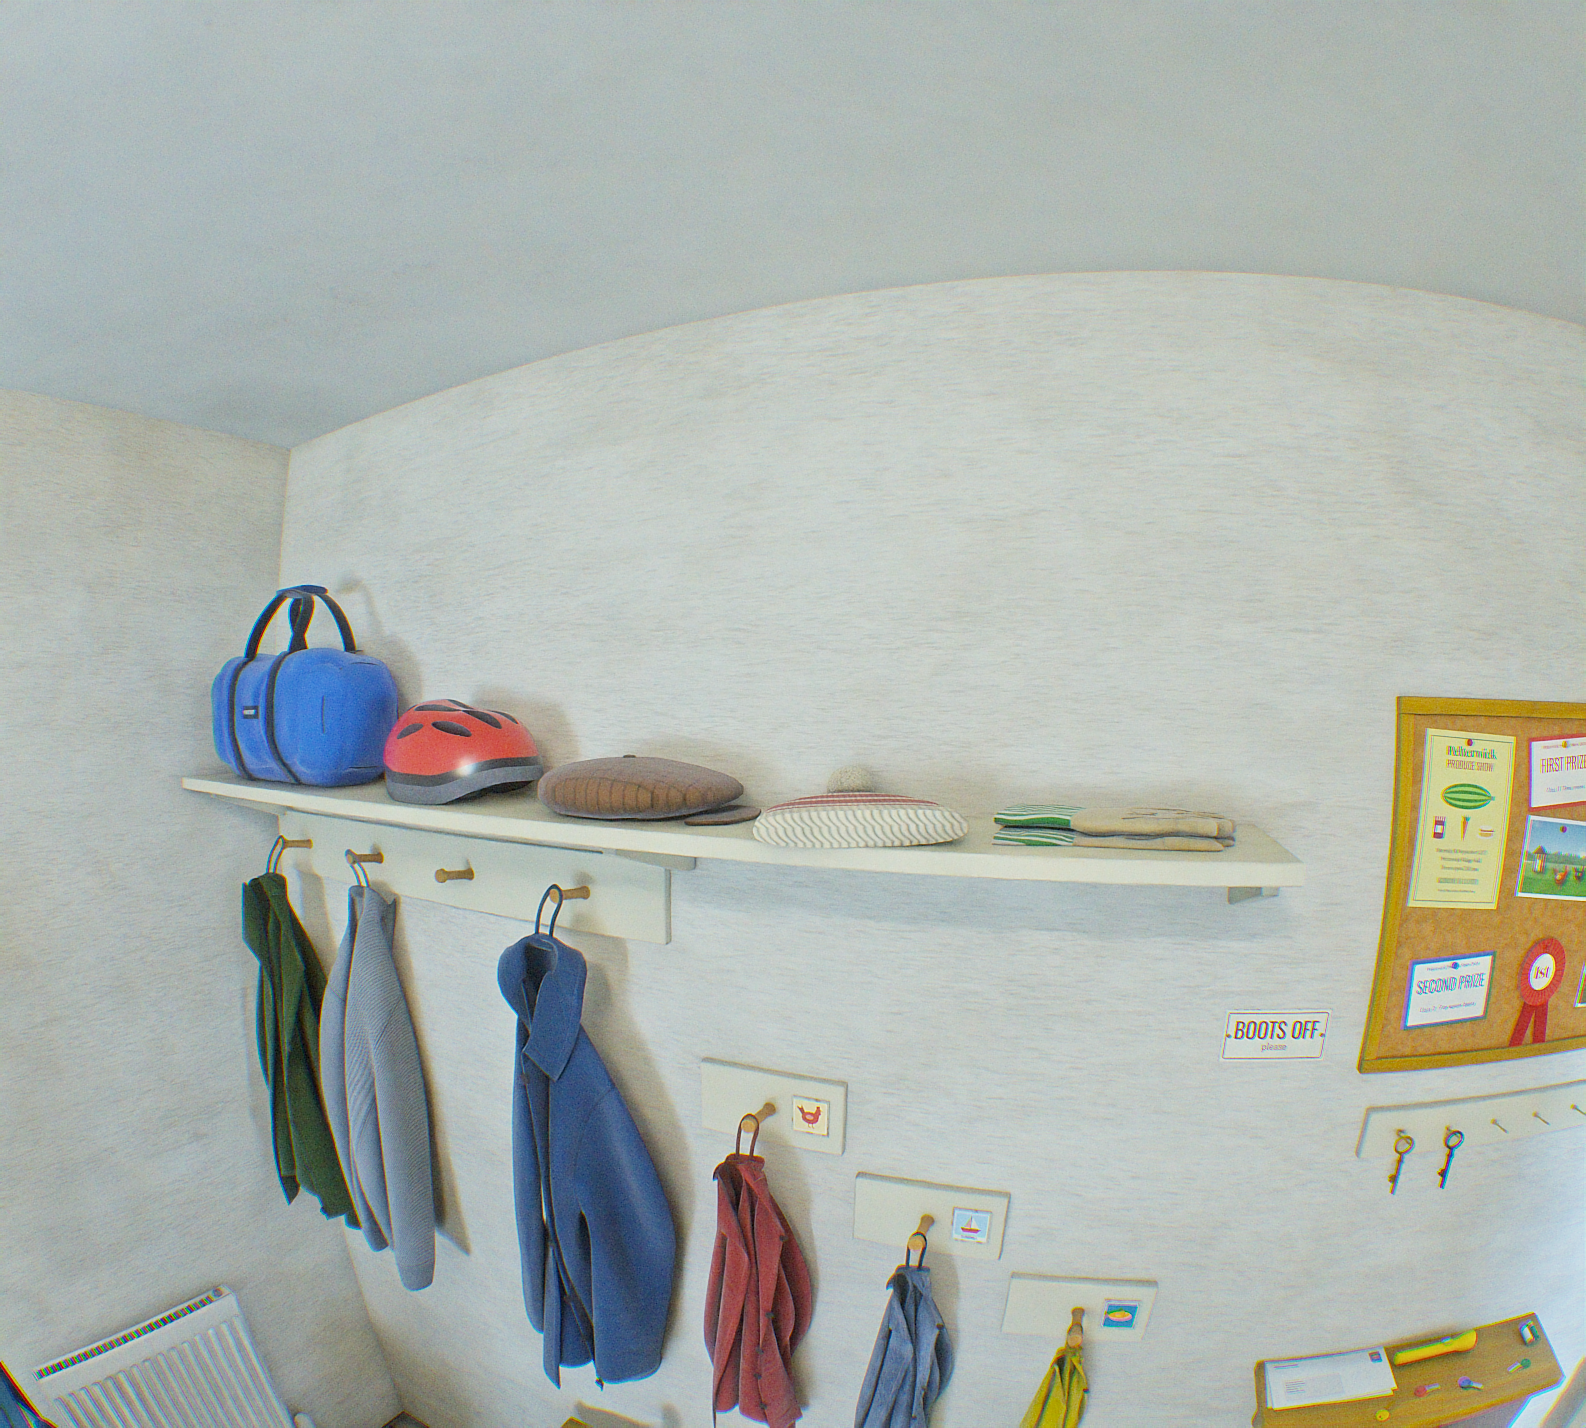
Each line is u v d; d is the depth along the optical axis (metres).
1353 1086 0.796
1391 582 0.777
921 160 0.702
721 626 1.109
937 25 0.491
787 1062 1.091
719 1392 0.988
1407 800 0.763
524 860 1.229
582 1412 1.298
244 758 1.221
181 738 1.290
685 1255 1.171
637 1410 1.239
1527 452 0.675
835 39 0.520
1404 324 0.736
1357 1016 0.799
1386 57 0.359
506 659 1.254
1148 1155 0.903
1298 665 0.831
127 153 0.453
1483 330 0.683
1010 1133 0.974
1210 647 0.873
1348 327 0.771
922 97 0.596
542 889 1.217
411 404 1.343
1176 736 0.893
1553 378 0.639
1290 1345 0.797
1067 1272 0.940
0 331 0.644
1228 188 0.651
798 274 0.971
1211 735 0.876
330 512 1.436
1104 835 0.773
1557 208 0.413
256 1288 1.267
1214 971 0.876
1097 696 0.928
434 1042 1.359
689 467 1.122
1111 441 0.907
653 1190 1.064
